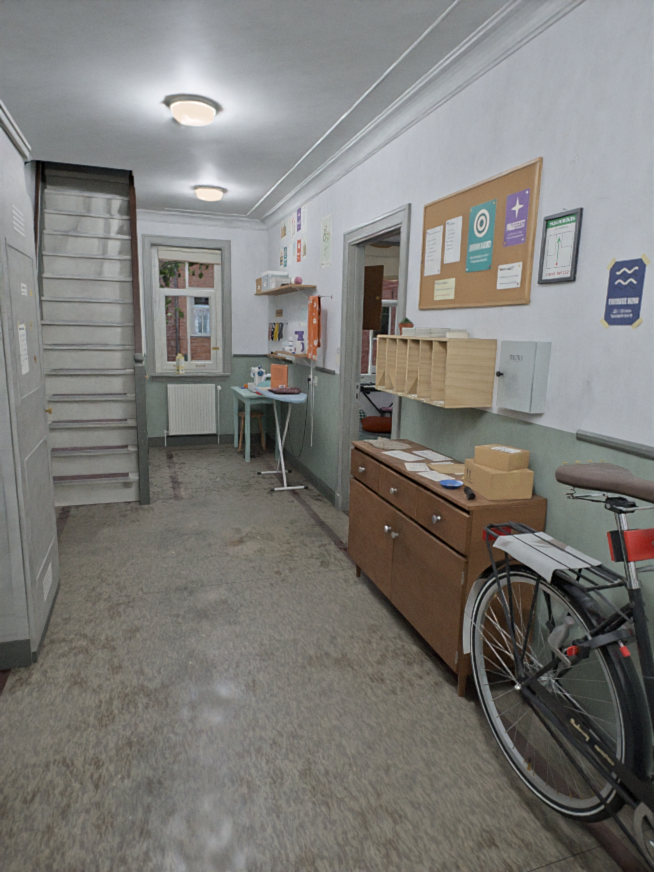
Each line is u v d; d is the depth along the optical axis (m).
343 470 4.485
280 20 2.285
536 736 2.063
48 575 2.764
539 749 1.999
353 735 2.045
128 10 2.240
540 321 2.204
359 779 1.846
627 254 1.800
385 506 2.787
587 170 1.945
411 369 2.788
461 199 2.682
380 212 3.604
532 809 1.746
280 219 6.036
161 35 2.427
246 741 2.003
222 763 1.899
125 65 2.718
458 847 1.612
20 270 2.417
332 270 4.540
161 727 2.062
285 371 5.310
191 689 2.281
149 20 2.309
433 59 2.581
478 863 1.564
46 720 2.083
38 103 3.219
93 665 2.424
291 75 2.781
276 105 3.162
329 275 4.616
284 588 3.183
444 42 2.427
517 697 2.282
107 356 5.049
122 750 1.946
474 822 1.695
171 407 6.668
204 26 2.345
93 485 4.562
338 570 3.438
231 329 6.791
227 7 2.201
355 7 2.179
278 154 4.058
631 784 1.246
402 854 1.586
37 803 1.724
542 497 2.198
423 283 3.073
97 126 3.572
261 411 6.899
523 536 1.653
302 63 2.652
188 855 1.567
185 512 4.431
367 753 1.960
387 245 7.181
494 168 2.446
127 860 1.548
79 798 1.745
